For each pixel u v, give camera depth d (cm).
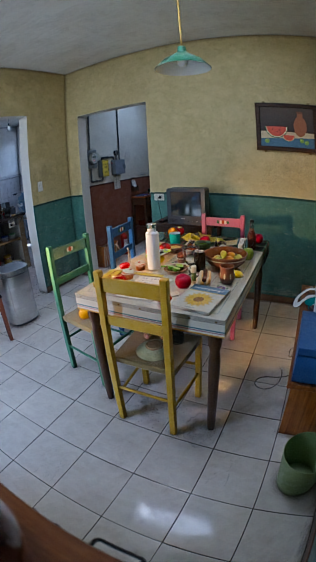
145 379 196.9
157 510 109.5
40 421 163.0
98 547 87.8
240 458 136.1
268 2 132.2
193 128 268.4
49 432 155.2
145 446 148.6
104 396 187.6
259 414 164.7
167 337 130.2
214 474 128.2
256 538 89.0
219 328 125.3
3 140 555.4
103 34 196.7
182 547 89.2
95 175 397.7
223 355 224.1
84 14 149.8
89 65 280.5
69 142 333.3
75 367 215.8
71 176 350.4
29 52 198.7
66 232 364.8
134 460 139.3
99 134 387.6
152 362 149.4
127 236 494.5
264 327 255.9
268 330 250.9
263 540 87.1
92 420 167.0
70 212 365.7
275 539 86.1
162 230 286.2
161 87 263.0
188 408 175.5
